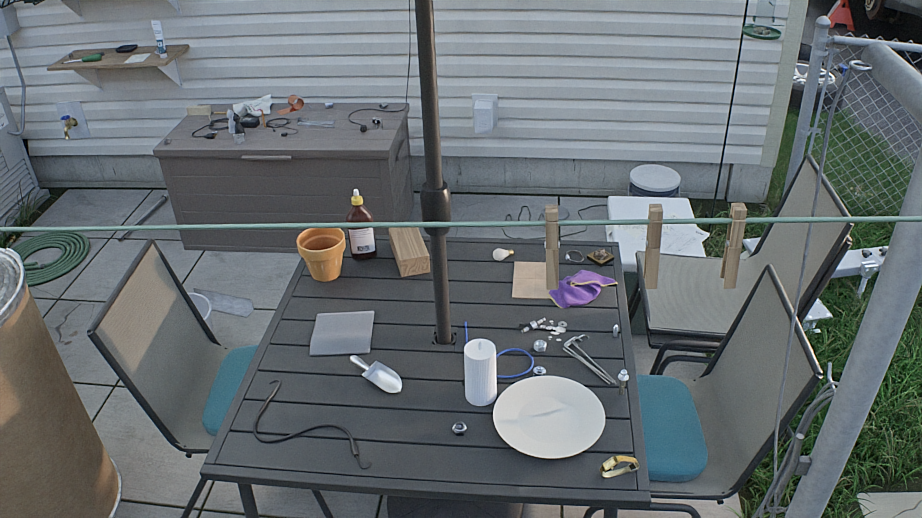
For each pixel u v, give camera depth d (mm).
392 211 3389
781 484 973
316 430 1672
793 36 3345
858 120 4796
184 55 3678
